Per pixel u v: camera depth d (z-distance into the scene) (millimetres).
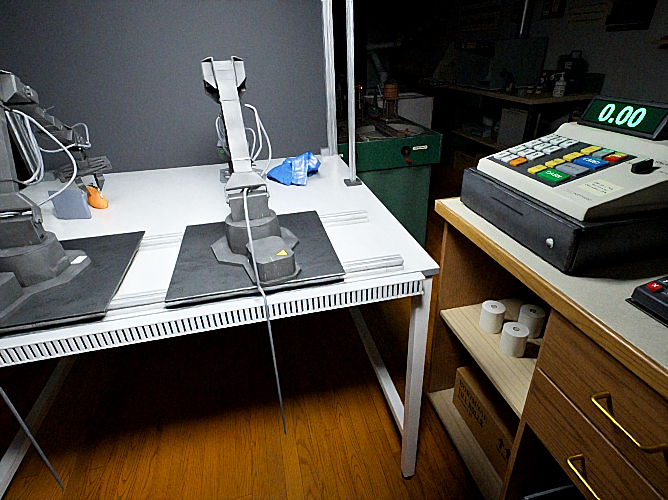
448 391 1528
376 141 2099
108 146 1665
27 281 826
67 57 1496
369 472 1369
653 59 2701
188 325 805
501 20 4097
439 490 1308
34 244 841
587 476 736
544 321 1258
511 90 3267
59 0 1417
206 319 808
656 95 2711
